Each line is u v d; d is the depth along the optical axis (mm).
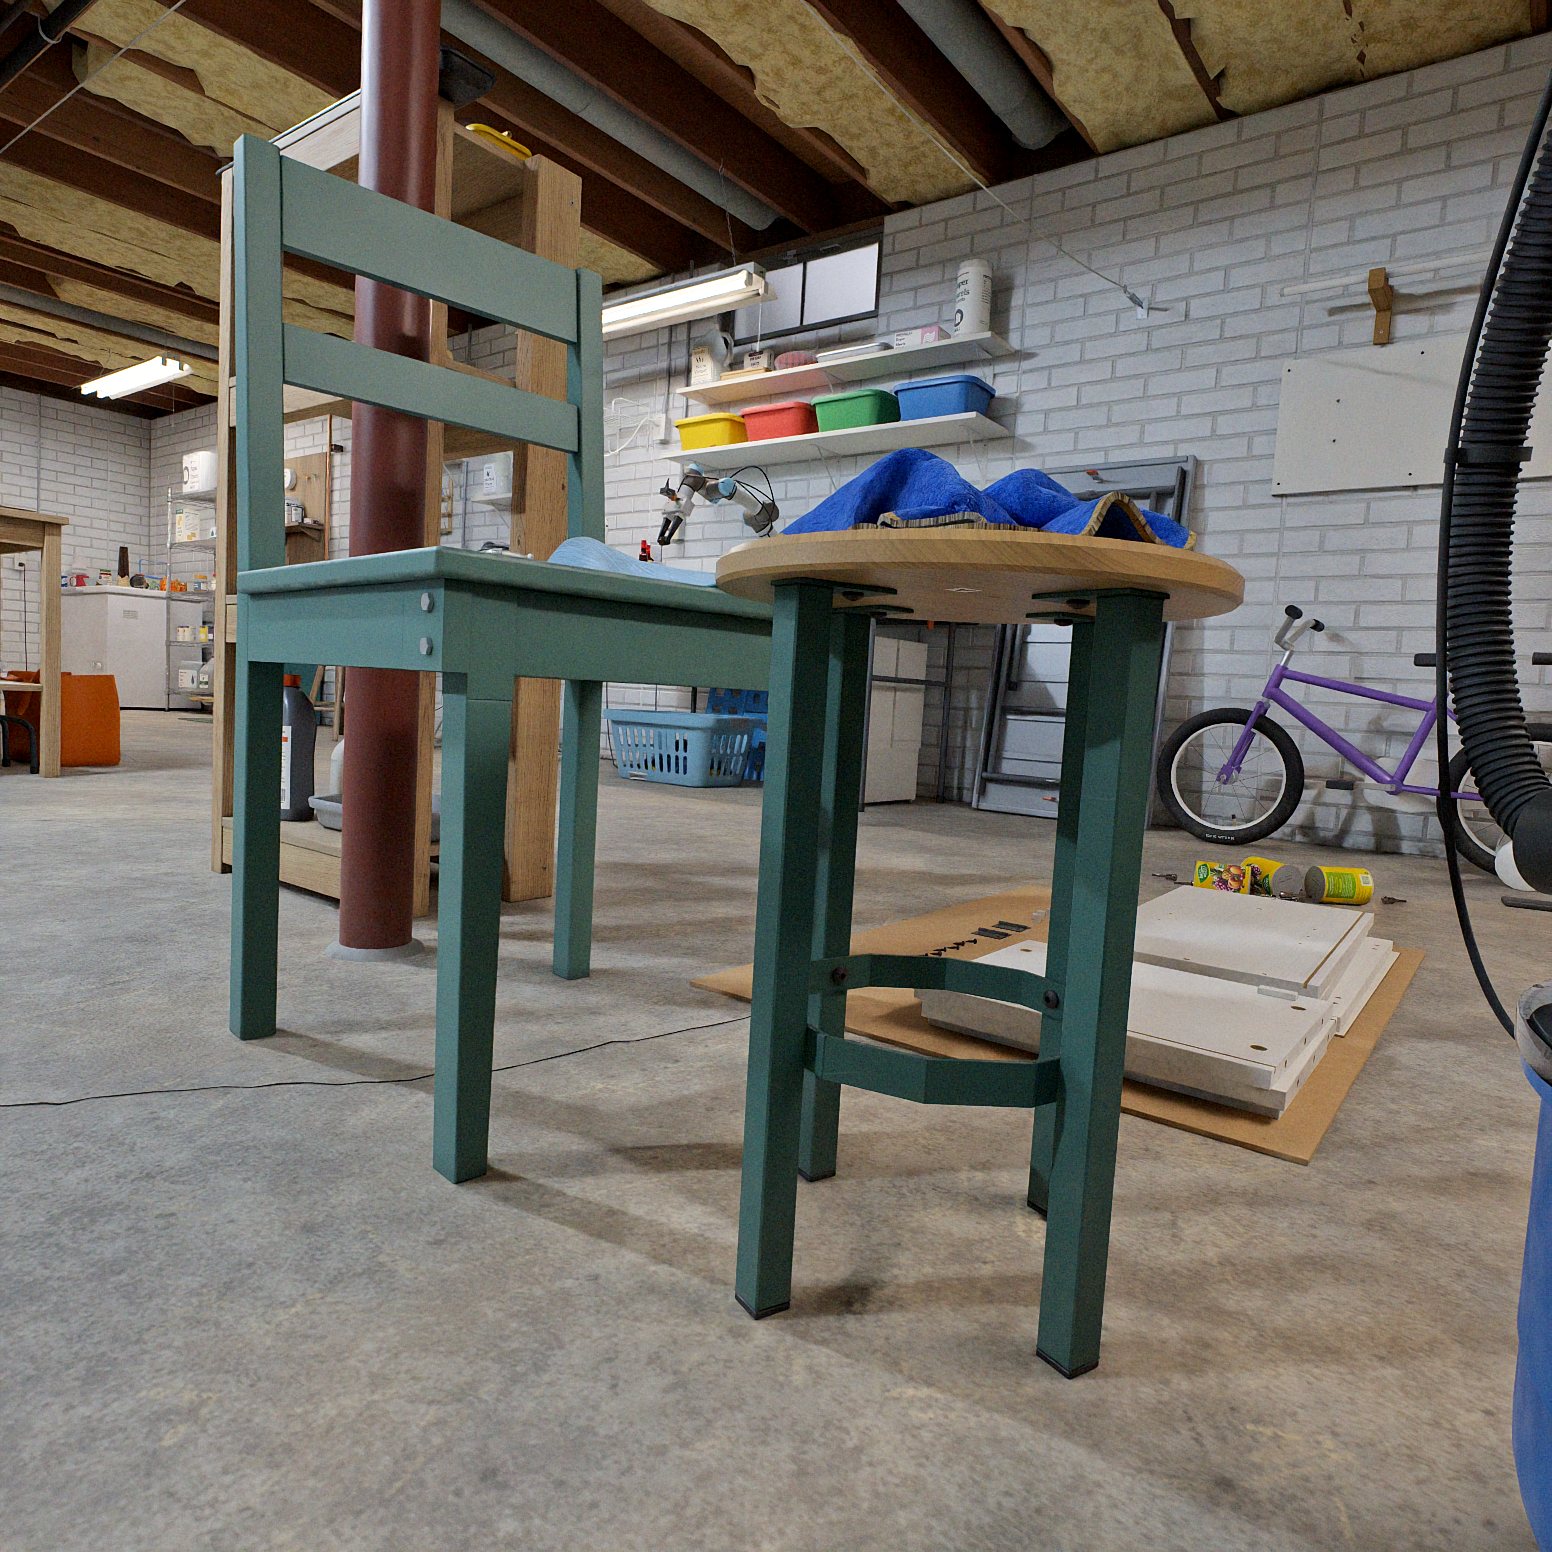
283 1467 463
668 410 4703
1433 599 2914
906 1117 894
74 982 1132
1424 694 2934
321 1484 455
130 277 5394
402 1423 495
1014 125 3422
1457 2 2665
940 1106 923
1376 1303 646
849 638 736
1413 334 2928
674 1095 913
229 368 1694
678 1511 451
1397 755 2977
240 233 955
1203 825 3014
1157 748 3228
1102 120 3320
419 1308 585
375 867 1286
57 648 2961
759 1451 490
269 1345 546
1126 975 548
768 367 4260
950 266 3811
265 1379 520
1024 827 3136
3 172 4124
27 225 4603
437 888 1742
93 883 1629
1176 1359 578
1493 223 2809
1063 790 720
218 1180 717
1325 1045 1079
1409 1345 604
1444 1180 830
